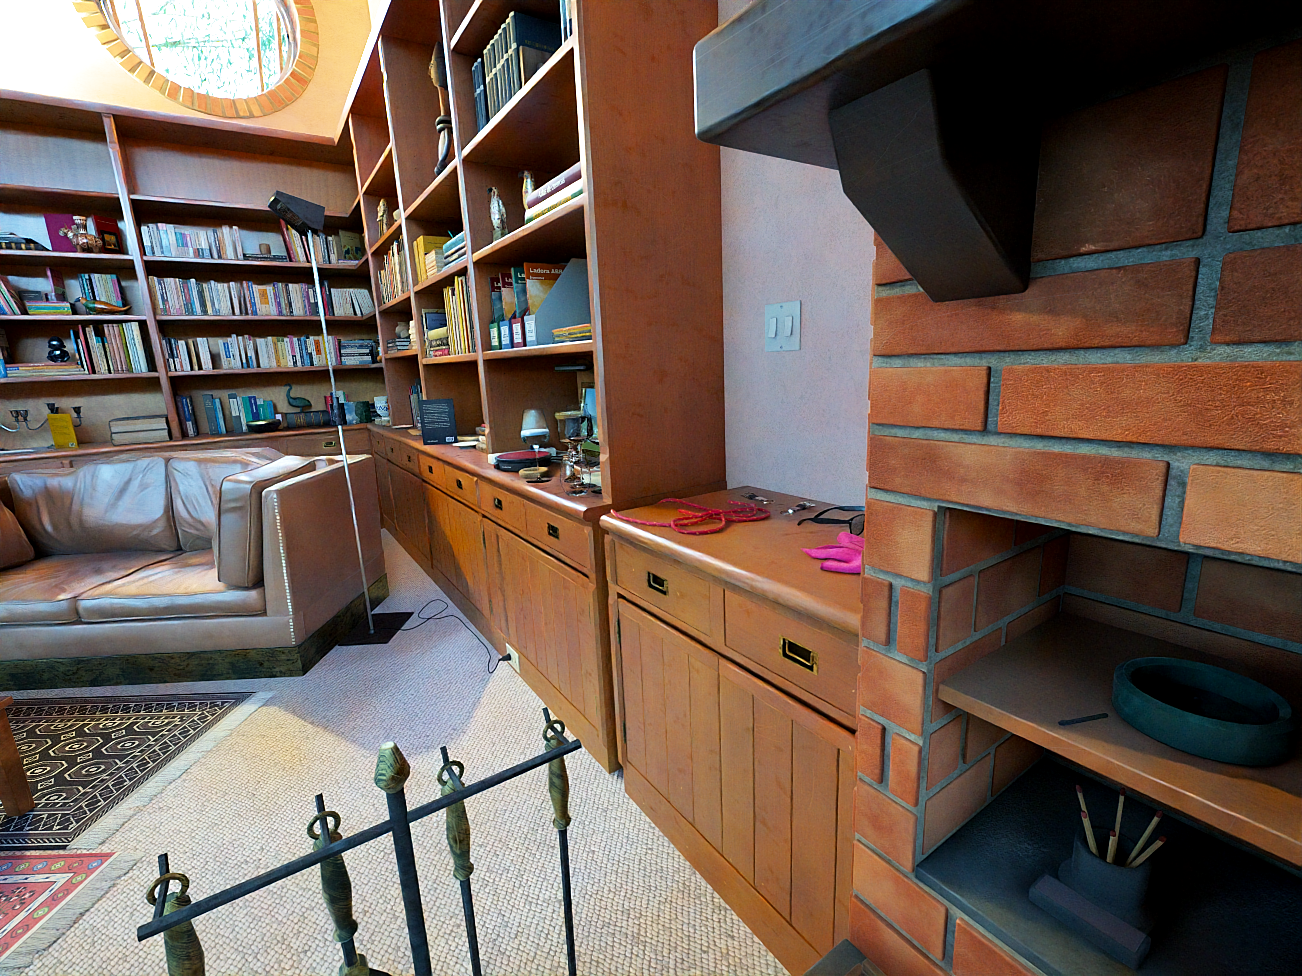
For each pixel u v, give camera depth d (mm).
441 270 2562
